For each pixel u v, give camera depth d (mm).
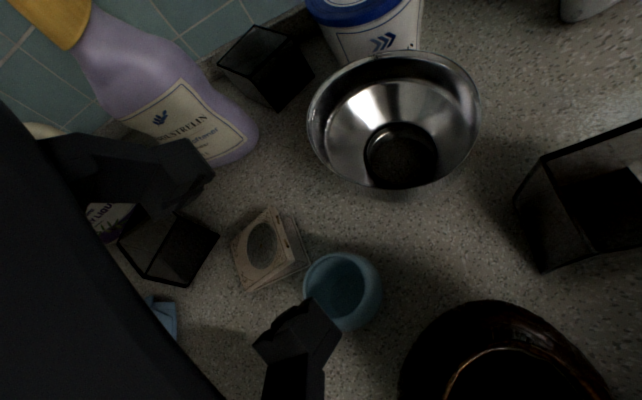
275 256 317
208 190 418
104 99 265
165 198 84
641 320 207
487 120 274
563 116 246
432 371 182
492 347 142
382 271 304
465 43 296
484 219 265
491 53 282
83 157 62
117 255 484
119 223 435
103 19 215
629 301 210
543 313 229
